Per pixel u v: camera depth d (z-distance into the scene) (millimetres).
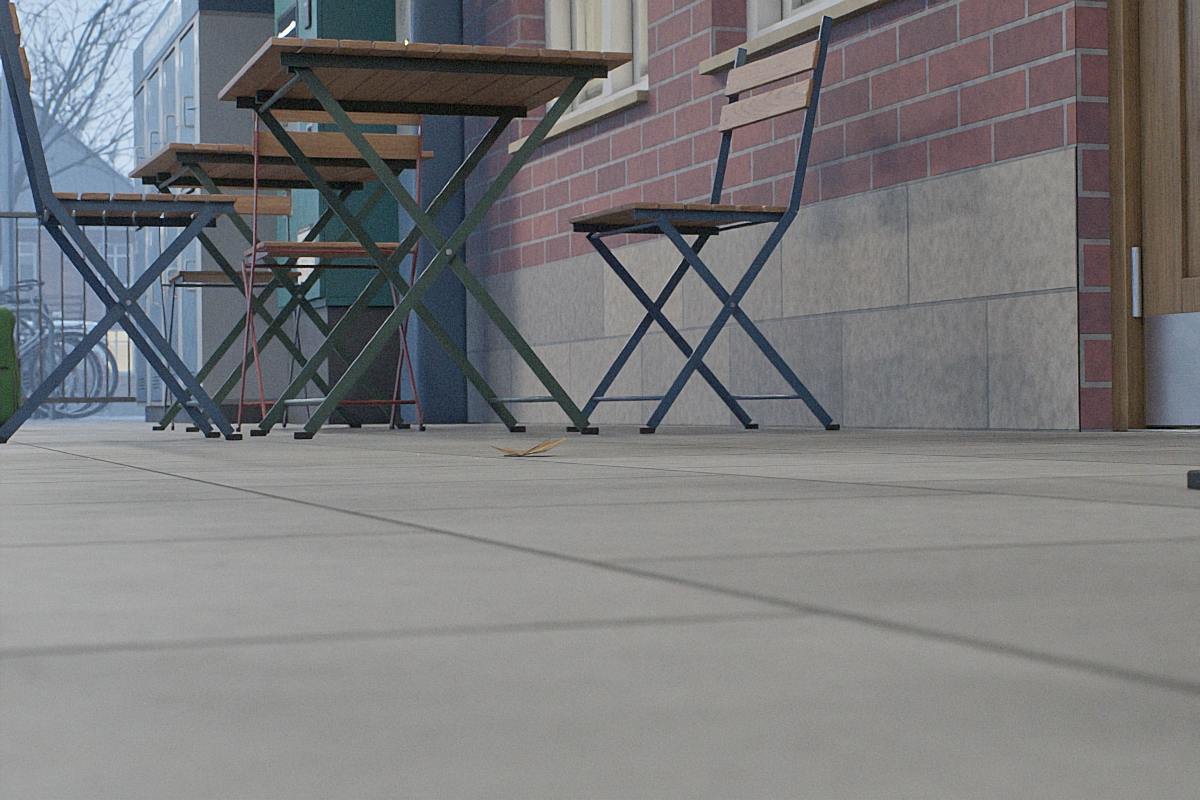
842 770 314
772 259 4797
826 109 4522
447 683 418
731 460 2045
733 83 4535
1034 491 1268
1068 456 2045
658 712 375
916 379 4137
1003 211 3810
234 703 393
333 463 2110
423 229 3903
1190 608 550
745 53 4577
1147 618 526
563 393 3988
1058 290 3635
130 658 467
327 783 308
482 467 1909
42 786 309
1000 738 342
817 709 377
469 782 308
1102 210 3593
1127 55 3560
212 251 5815
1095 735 344
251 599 609
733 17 5156
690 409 5292
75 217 4092
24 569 735
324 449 2842
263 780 311
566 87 4264
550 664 447
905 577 658
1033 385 3717
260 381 4908
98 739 352
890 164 4239
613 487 1407
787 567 704
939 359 4046
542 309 6465
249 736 353
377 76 4091
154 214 4076
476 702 391
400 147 4966
